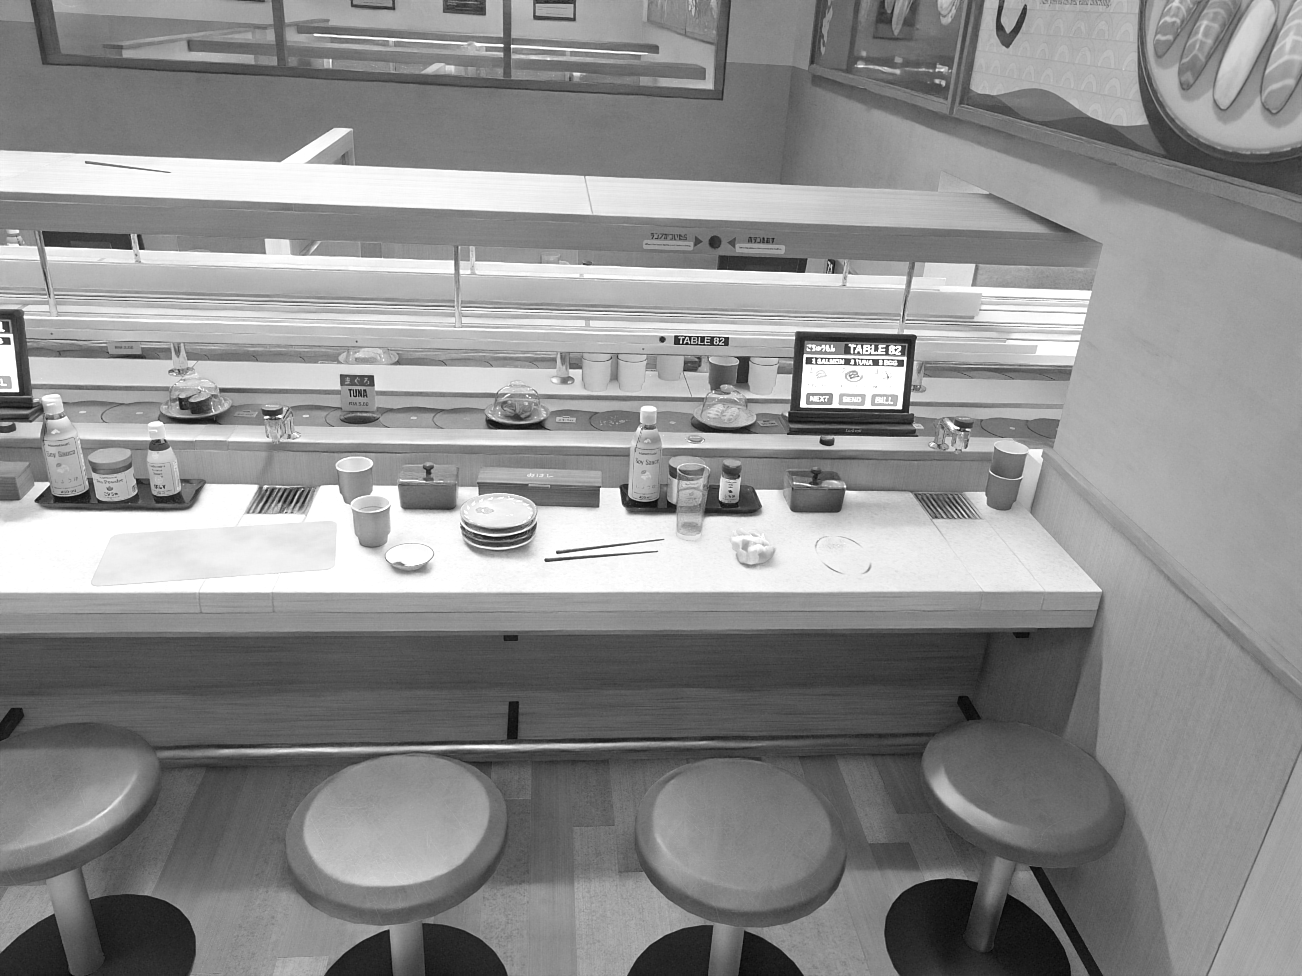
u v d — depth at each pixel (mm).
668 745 2324
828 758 2585
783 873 1628
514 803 2379
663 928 2083
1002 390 2668
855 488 2339
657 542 2049
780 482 2314
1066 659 2122
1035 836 1741
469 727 2451
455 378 2512
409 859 1609
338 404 2412
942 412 2572
